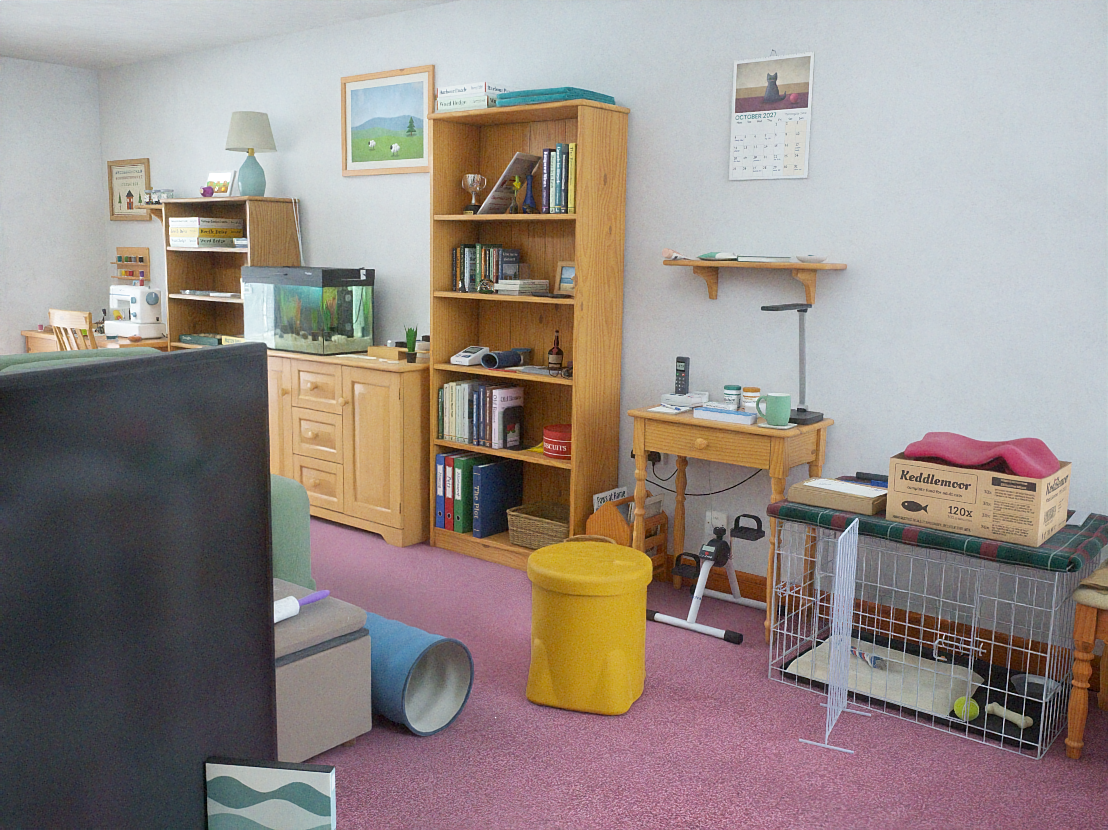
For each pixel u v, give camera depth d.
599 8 3.924
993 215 3.104
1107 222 2.913
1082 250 2.961
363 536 4.538
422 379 4.365
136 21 4.895
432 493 4.363
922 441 2.786
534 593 2.900
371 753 2.600
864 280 3.381
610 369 3.960
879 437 3.407
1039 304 3.050
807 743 2.692
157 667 0.994
